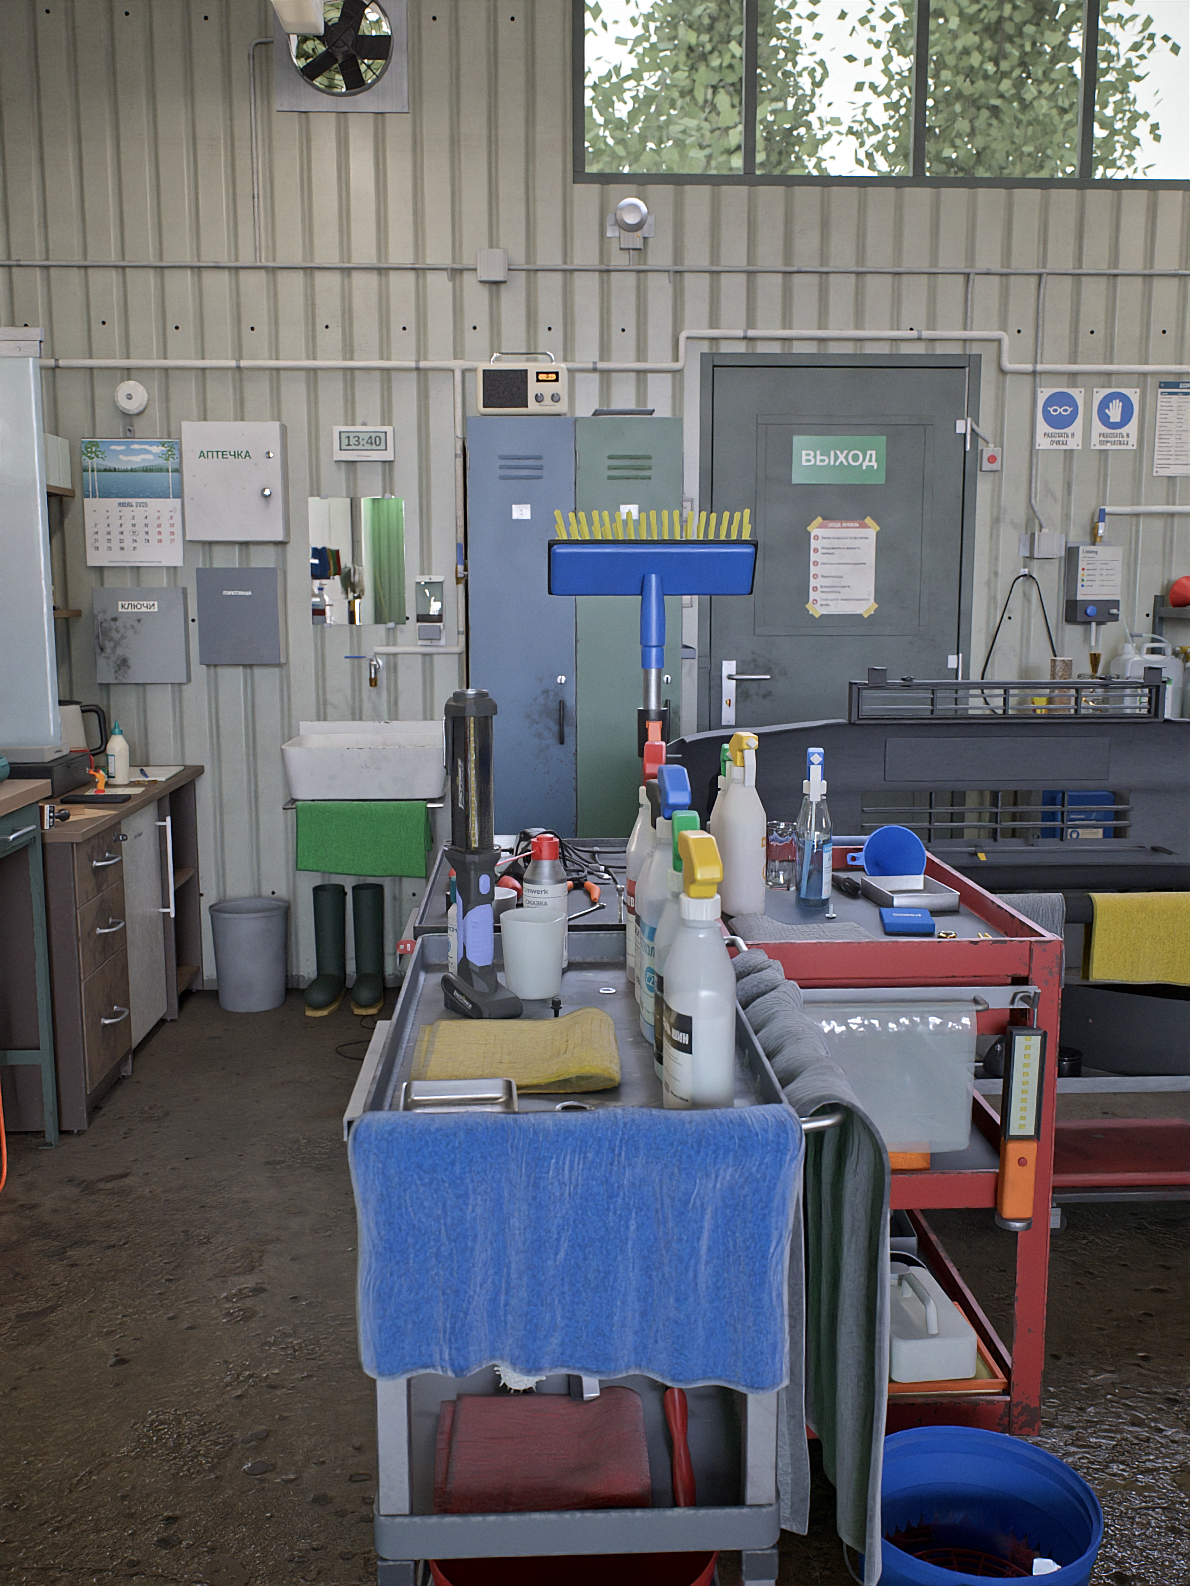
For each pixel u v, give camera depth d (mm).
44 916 3385
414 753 4312
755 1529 1237
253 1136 3520
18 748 3965
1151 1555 1993
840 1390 1292
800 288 4558
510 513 4152
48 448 4289
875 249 4550
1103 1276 2799
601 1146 1097
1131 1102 3742
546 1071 1332
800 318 4571
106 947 3691
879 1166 1225
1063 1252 2902
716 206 4521
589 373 4567
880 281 4565
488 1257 1110
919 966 1898
